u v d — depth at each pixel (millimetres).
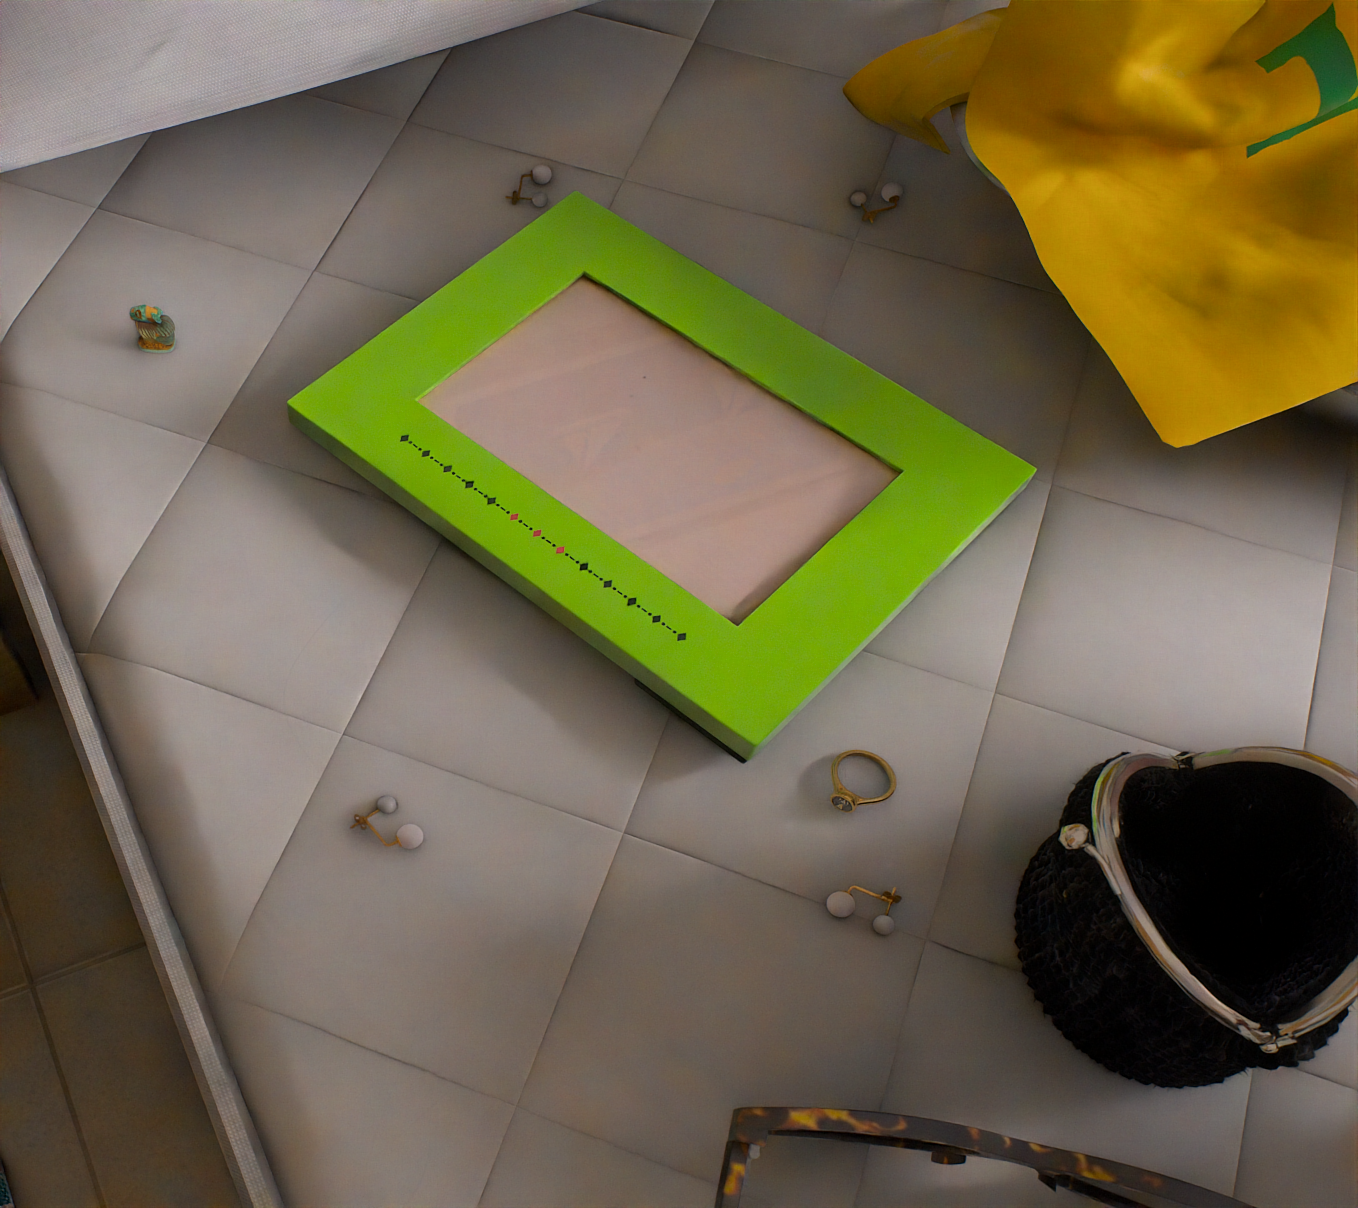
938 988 433
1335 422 502
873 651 488
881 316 559
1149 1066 400
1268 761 386
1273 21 492
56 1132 988
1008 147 511
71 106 512
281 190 595
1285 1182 406
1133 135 508
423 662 488
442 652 490
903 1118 363
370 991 434
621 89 621
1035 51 483
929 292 565
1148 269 492
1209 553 506
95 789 477
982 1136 367
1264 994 422
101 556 511
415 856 455
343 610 498
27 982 1038
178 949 448
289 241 581
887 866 452
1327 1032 369
